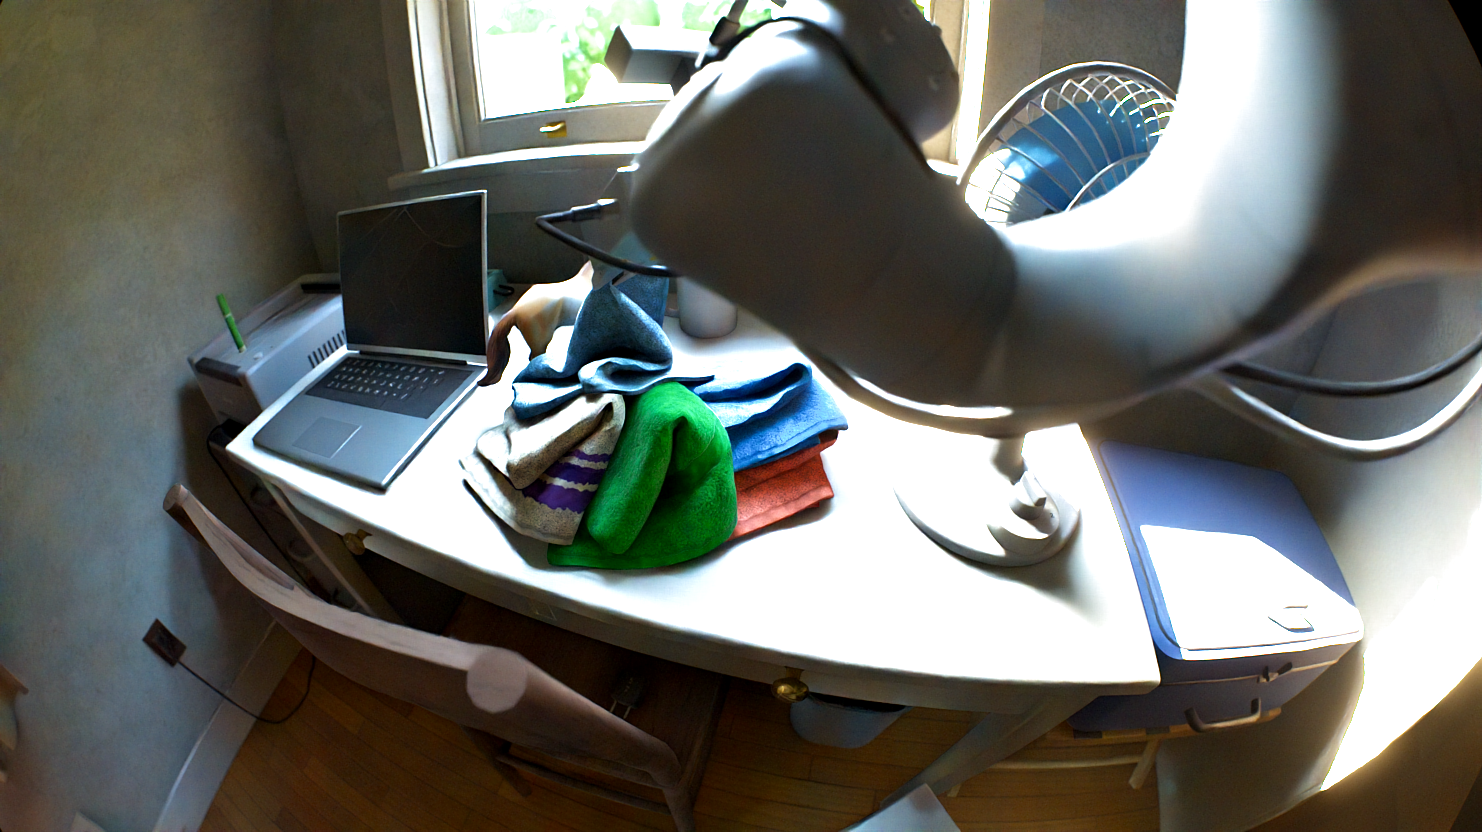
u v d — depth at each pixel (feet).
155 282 1.701
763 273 0.401
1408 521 0.697
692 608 1.138
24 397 0.741
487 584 1.478
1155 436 2.275
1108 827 2.008
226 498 2.485
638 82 0.733
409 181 2.361
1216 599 1.182
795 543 1.289
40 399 0.878
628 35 0.662
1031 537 1.116
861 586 1.175
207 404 2.284
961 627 1.061
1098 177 0.626
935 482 1.343
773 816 2.507
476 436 1.638
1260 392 1.851
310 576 3.285
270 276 2.677
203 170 1.841
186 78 1.396
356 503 1.365
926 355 0.474
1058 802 2.278
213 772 1.843
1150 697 1.236
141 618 1.600
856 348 0.480
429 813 2.308
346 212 1.845
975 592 1.135
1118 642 0.956
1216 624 1.106
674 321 2.274
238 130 2.006
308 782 2.217
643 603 1.147
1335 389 0.254
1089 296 0.390
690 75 0.722
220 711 2.115
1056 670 0.933
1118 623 0.999
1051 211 1.184
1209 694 1.172
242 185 2.209
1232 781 1.415
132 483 1.654
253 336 2.289
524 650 1.989
